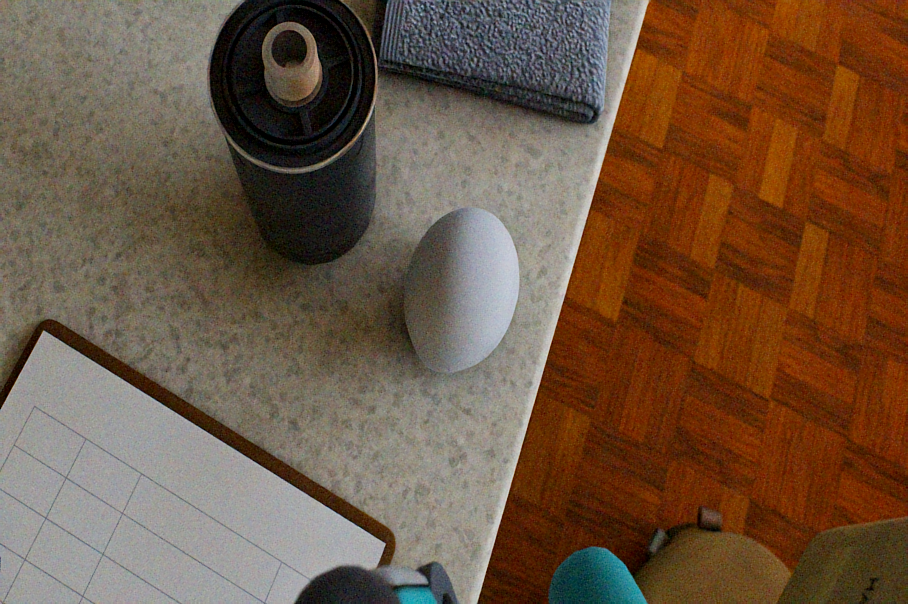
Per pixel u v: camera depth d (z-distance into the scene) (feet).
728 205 4.978
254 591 1.361
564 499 4.423
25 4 1.605
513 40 1.622
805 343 4.803
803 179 5.080
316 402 1.470
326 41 1.218
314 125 1.182
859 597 2.132
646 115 5.075
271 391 1.466
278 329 1.496
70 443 1.389
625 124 5.043
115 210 1.520
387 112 1.630
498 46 1.616
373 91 1.202
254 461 1.423
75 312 1.464
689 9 5.307
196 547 1.369
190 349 1.470
